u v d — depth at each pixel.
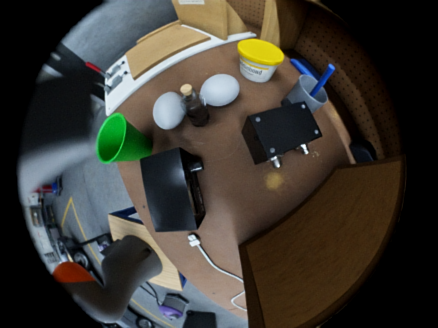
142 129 0.253
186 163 0.194
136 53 0.271
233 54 0.250
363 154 0.136
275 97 0.226
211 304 0.908
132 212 0.580
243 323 0.733
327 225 0.097
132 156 0.182
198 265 0.210
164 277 0.363
